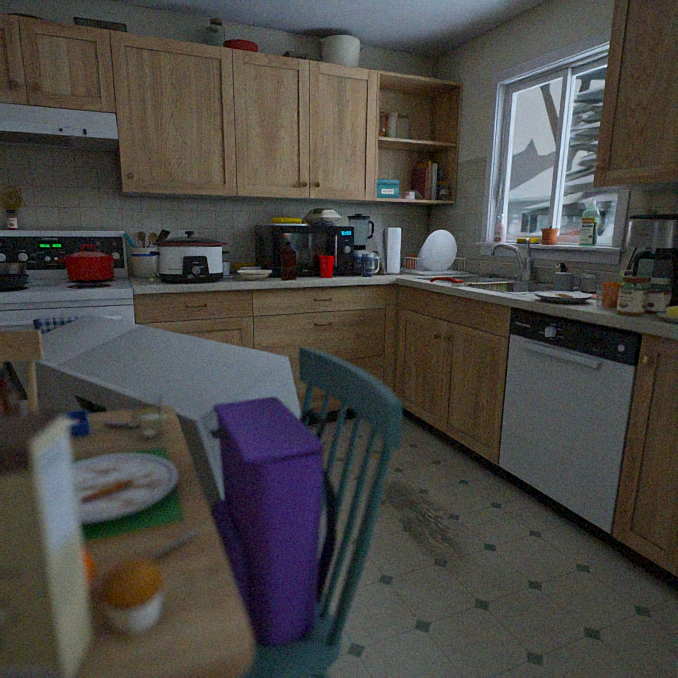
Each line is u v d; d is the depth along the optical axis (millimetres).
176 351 1624
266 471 811
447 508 2194
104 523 753
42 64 2364
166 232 2921
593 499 1891
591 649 1461
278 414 979
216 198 3098
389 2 2660
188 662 521
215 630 562
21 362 1835
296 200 3237
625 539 1783
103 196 2851
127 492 828
